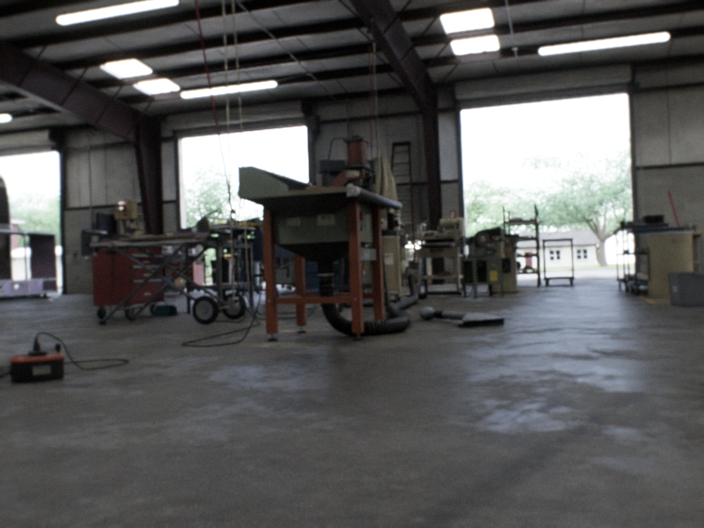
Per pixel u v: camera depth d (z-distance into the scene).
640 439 1.675
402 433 1.828
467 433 1.802
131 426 2.028
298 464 1.570
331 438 1.801
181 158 18.579
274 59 14.785
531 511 1.218
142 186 17.893
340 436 1.819
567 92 15.446
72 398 2.536
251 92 16.923
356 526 1.178
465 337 4.189
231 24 13.150
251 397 2.434
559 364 2.949
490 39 14.080
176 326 5.928
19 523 1.245
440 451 1.636
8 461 1.677
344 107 17.247
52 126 19.601
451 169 16.454
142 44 14.037
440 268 15.972
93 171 19.444
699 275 6.064
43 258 16.324
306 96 17.315
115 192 19.251
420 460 1.567
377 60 14.952
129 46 14.127
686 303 6.108
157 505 1.321
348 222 4.217
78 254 19.421
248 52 14.485
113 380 2.946
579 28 13.427
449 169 16.467
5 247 18.210
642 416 1.918
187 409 2.256
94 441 1.856
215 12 12.493
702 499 1.242
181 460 1.637
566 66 15.444
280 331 5.072
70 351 4.183
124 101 17.259
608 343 3.624
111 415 2.199
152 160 18.371
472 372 2.820
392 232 8.631
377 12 11.447
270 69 15.444
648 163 15.181
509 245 10.064
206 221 7.881
